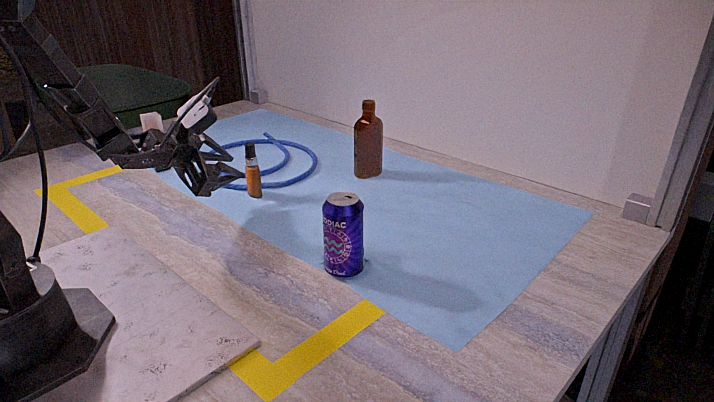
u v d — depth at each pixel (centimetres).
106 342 59.5
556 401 54.0
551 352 58.4
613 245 78.7
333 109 133.7
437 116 110.7
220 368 56.0
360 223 67.7
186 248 79.4
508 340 60.2
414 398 52.7
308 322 63.5
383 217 87.4
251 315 64.8
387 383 54.6
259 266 74.7
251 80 150.2
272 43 141.6
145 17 277.1
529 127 96.5
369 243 79.9
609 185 89.8
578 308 65.3
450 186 98.2
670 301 194.4
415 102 113.6
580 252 77.0
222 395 53.4
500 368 56.3
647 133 82.4
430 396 52.9
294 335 61.4
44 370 54.5
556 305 65.9
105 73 288.8
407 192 96.0
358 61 121.2
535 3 87.4
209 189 78.7
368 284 70.3
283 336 61.3
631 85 81.5
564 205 90.6
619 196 89.3
